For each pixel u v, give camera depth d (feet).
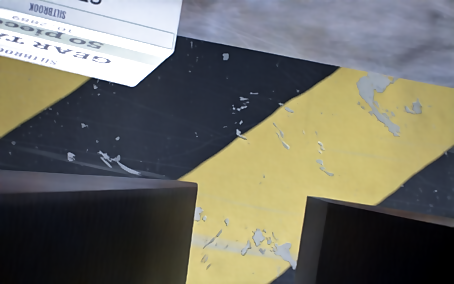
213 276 2.522
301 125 2.622
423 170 2.643
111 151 2.545
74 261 0.171
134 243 0.214
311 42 2.202
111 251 0.195
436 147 2.659
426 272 0.213
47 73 2.559
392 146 2.644
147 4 1.841
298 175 2.597
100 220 0.183
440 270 0.206
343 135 2.632
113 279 0.201
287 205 2.579
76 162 2.528
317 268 0.288
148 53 1.862
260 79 2.629
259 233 2.557
